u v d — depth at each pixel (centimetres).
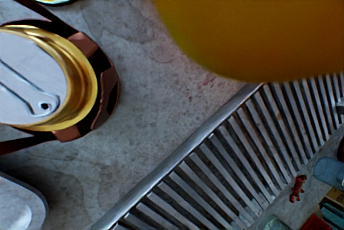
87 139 13.3
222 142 18.7
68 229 14.4
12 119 6.9
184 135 16.8
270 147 18.5
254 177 18.7
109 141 14.0
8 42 6.3
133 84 13.6
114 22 12.1
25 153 11.9
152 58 13.7
